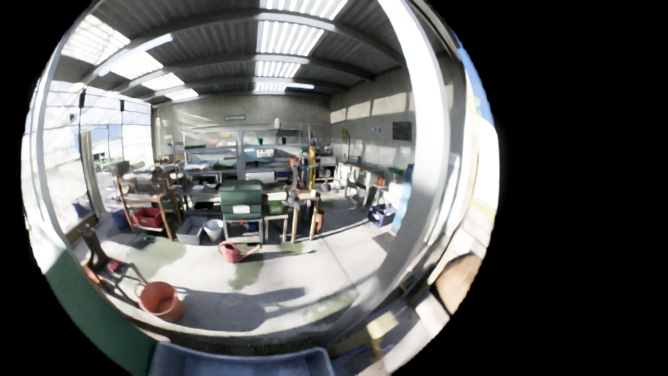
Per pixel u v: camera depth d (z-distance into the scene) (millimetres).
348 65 2136
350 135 3628
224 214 1861
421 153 217
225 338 647
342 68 2157
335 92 3967
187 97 4109
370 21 759
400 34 137
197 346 507
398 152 1986
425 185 206
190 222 2346
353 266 1334
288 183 2516
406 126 1674
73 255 273
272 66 2673
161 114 4237
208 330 702
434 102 138
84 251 926
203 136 4551
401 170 1854
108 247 1325
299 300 1048
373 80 2211
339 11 826
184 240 1852
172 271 1337
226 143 4656
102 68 895
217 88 3858
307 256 1669
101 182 4648
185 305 923
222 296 1116
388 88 1889
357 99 3025
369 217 2219
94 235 675
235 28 1370
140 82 1975
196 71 2571
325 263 1496
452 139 698
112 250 1308
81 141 1418
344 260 1472
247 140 4673
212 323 786
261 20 1041
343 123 3900
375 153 2689
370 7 520
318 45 1704
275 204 2092
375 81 2198
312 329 699
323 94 4324
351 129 3541
